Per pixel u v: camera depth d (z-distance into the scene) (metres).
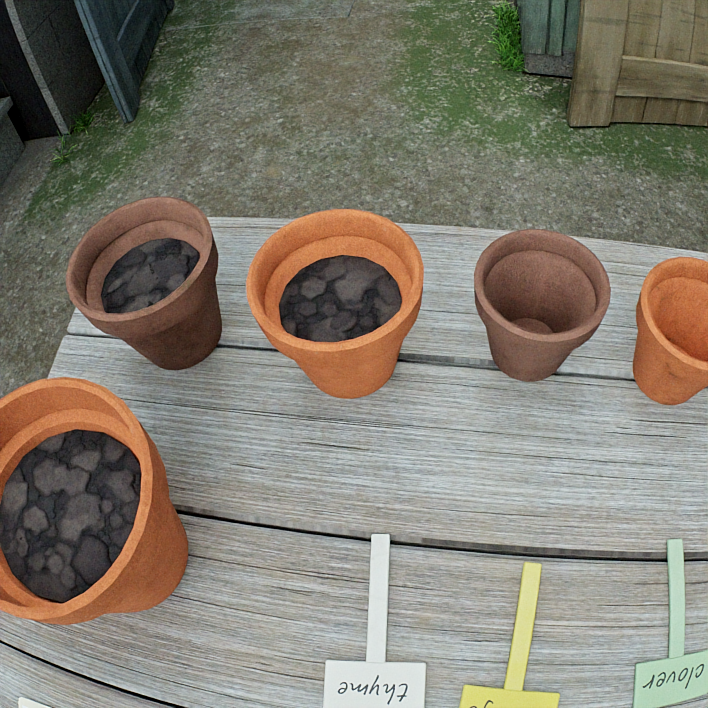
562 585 0.374
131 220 0.449
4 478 0.347
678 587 0.357
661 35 1.379
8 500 0.341
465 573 0.387
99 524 0.326
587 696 0.335
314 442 0.444
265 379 0.474
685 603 0.354
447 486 0.418
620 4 1.291
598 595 0.367
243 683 0.364
